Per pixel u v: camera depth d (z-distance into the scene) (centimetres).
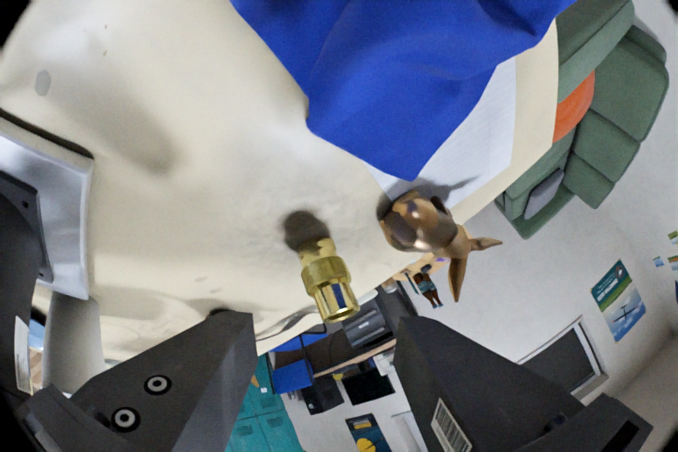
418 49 7.1
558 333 128.2
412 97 10.6
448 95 10.9
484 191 22.7
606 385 78.5
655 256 69.4
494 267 179.9
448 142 14.7
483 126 14.6
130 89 5.3
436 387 5.1
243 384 6.6
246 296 20.3
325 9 6.2
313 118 9.5
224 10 5.1
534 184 121.8
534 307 148.6
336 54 6.6
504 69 11.0
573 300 128.4
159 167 8.4
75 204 5.8
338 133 10.9
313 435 186.4
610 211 119.2
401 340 8.5
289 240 16.4
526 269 162.0
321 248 16.5
